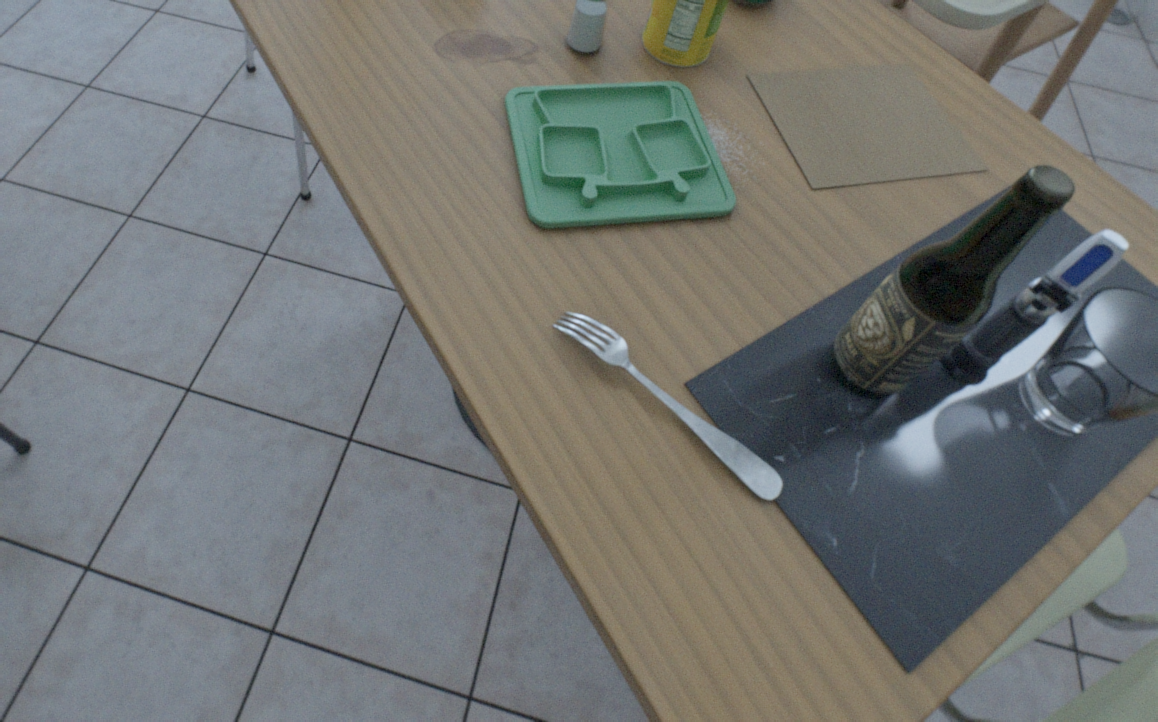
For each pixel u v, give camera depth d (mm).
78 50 1803
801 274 637
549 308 596
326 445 1250
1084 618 1166
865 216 684
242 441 1243
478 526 1188
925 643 461
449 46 786
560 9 842
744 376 569
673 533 494
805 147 731
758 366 575
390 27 799
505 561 1160
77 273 1417
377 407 1300
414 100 732
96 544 1125
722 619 464
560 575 1152
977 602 478
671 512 503
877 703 441
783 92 780
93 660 1031
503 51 788
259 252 1482
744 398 558
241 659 1048
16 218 1484
